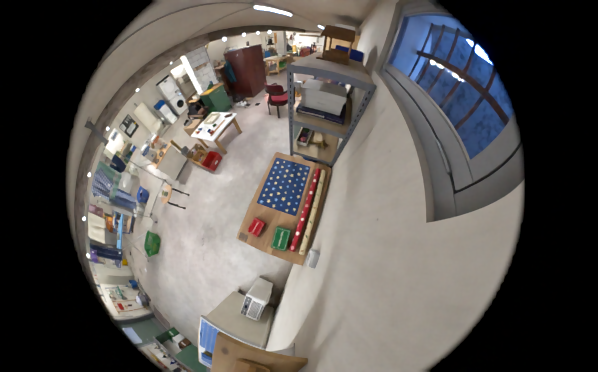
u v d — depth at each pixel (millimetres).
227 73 2095
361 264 201
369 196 287
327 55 474
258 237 781
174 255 1239
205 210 1632
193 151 1869
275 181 953
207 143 2201
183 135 2387
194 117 2217
